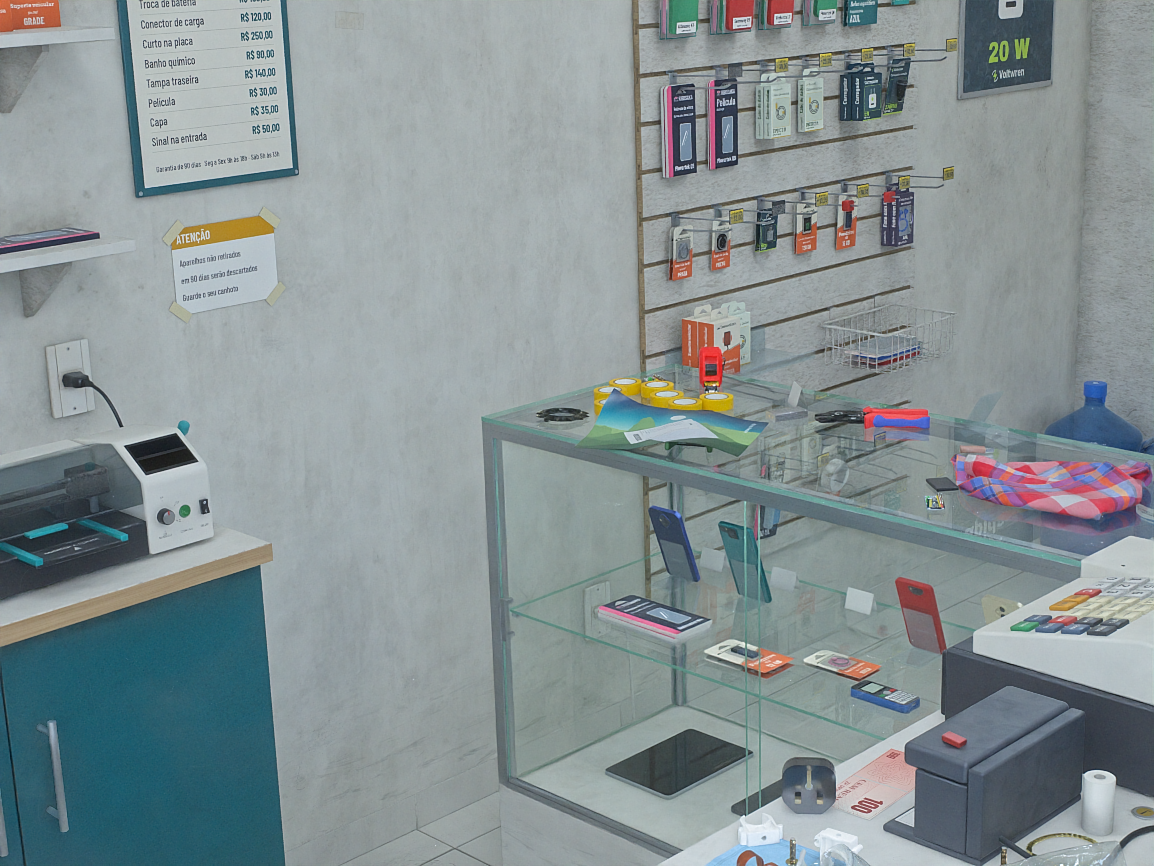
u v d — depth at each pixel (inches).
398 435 137.72
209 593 107.48
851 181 171.49
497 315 142.88
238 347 125.95
